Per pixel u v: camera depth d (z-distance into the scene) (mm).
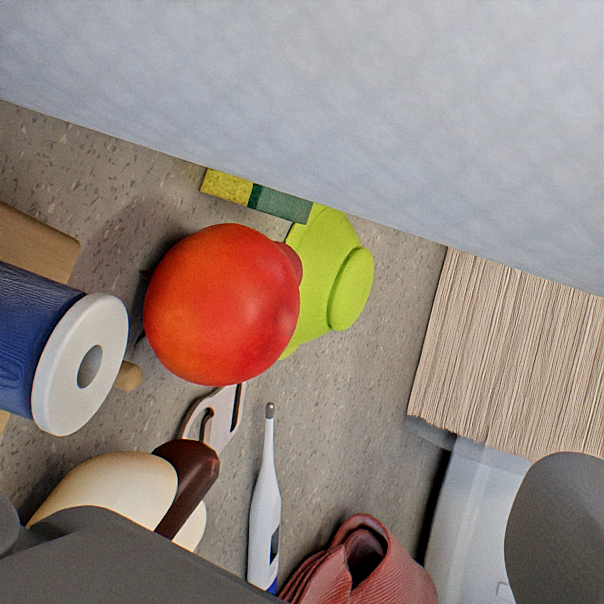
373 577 864
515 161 256
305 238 683
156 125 290
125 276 541
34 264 446
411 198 275
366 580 862
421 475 1044
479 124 254
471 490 1071
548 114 248
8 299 361
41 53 285
